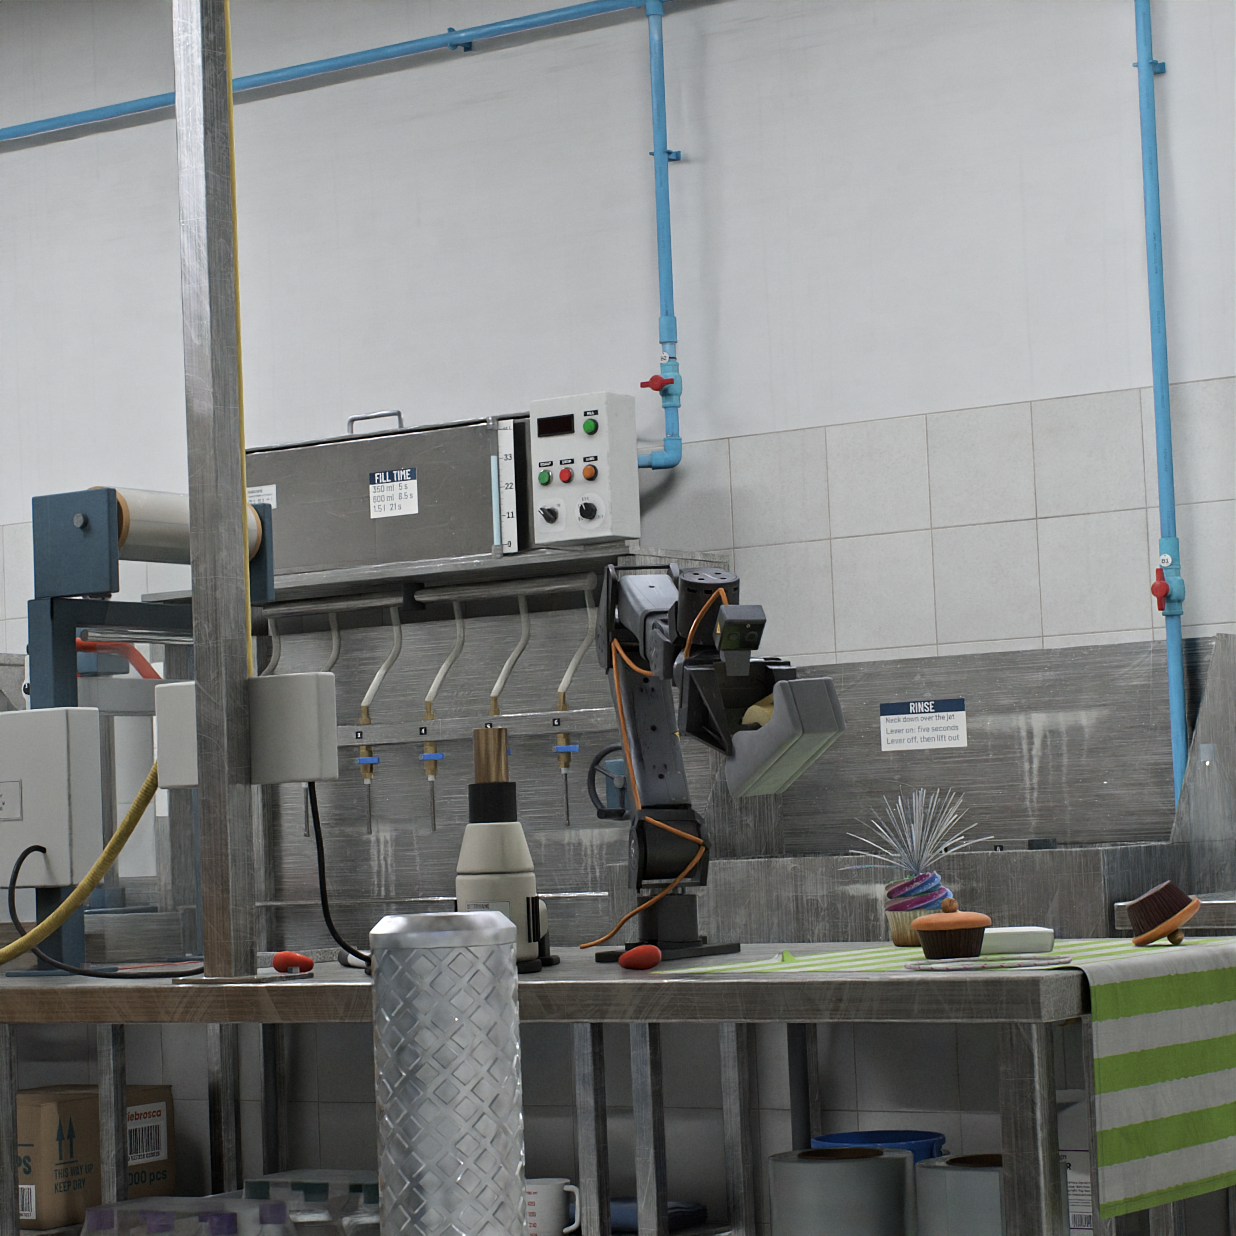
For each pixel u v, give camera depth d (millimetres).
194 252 3219
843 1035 5664
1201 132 5341
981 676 5507
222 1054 6385
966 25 5596
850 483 5694
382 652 6223
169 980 3288
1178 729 5248
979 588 5543
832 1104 5672
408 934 1321
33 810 3512
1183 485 5336
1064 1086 5421
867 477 5675
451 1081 1316
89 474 6729
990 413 5542
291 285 6437
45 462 6801
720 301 5862
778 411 5785
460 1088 1316
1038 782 5440
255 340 6485
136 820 3289
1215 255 5320
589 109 6041
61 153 6805
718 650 3034
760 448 5802
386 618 6271
